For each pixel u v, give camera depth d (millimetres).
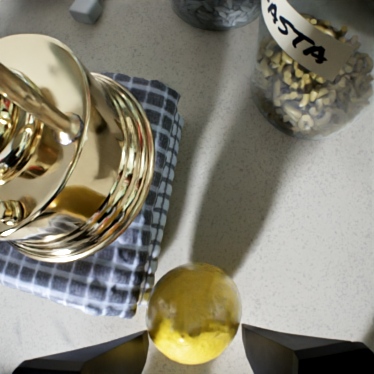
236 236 211
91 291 144
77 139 84
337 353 82
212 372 196
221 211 215
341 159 210
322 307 195
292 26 115
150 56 243
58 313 216
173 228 217
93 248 125
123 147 116
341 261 199
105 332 209
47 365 87
